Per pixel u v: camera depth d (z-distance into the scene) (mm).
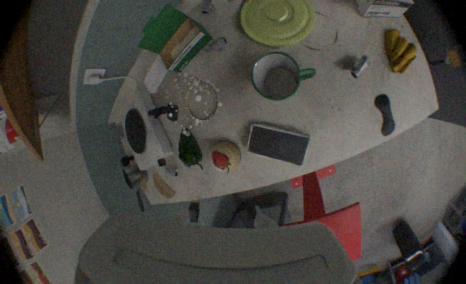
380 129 195
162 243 71
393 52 116
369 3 82
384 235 815
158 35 255
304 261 65
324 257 63
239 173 380
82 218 355
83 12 90
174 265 59
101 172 542
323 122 257
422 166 501
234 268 63
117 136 693
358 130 223
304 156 272
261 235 91
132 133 464
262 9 204
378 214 856
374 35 135
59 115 276
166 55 336
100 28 171
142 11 216
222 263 65
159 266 55
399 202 701
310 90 251
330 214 308
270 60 212
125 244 59
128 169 543
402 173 668
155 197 657
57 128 309
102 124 615
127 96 541
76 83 255
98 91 384
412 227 554
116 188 591
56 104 227
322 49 211
